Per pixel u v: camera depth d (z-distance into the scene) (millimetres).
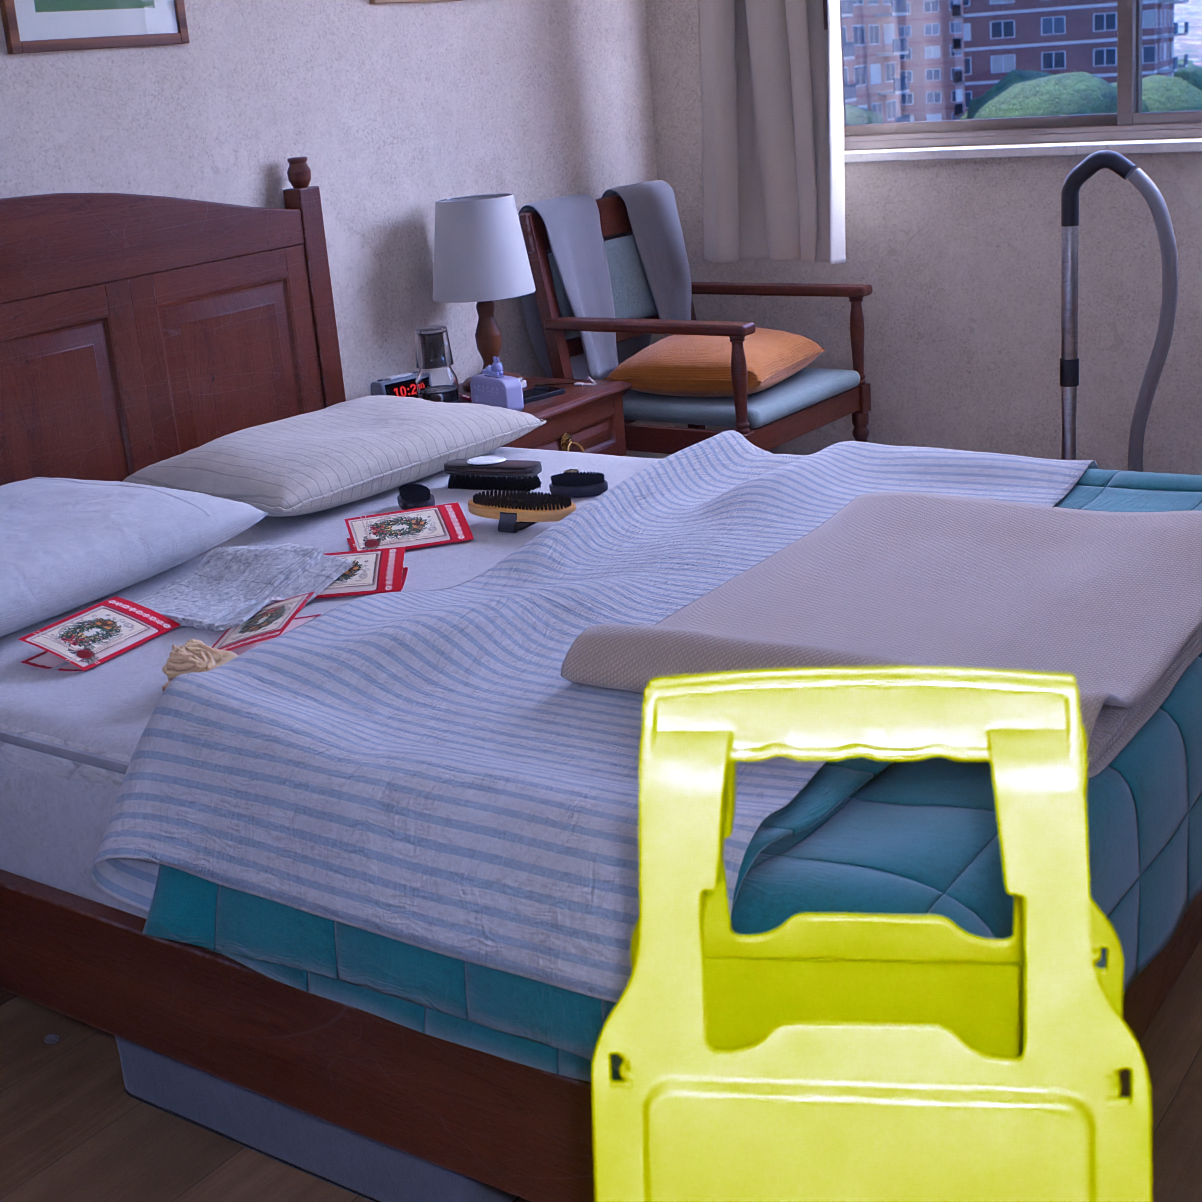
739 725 731
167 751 1704
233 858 1619
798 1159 725
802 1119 722
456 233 3513
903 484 2526
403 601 2099
